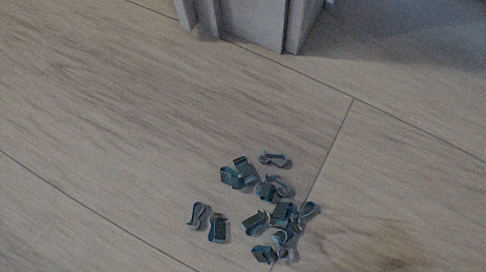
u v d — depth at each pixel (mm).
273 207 404
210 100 440
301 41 434
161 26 469
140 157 424
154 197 411
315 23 464
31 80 456
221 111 436
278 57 452
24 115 443
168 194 411
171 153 424
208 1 395
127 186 415
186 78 448
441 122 424
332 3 455
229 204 407
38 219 407
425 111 429
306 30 432
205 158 421
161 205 408
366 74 443
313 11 419
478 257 380
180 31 466
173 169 419
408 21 462
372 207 401
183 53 457
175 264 391
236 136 427
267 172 401
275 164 409
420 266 381
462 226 391
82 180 418
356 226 396
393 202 401
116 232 401
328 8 463
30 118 441
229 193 410
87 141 431
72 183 417
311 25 449
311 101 436
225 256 392
